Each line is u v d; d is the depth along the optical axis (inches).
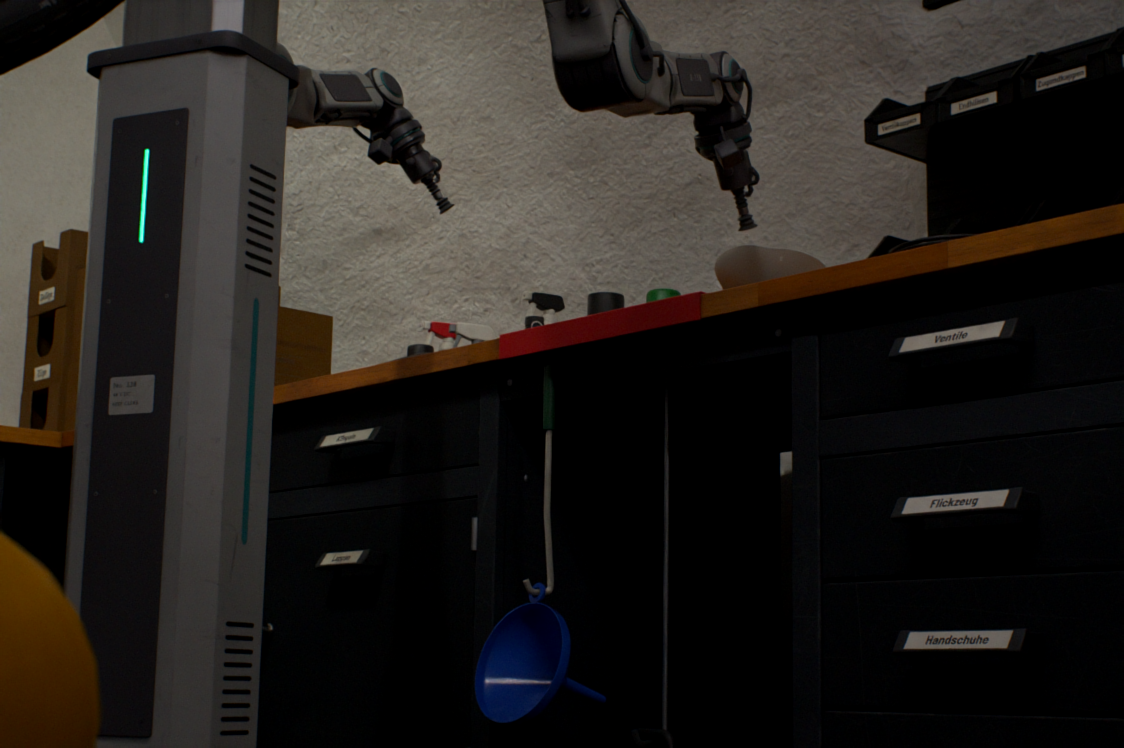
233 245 56.94
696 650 99.98
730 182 81.77
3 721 9.58
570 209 130.53
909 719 69.76
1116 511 64.08
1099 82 89.78
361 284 150.96
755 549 104.42
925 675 69.46
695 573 100.68
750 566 103.94
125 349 56.94
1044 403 66.95
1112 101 92.70
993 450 68.45
